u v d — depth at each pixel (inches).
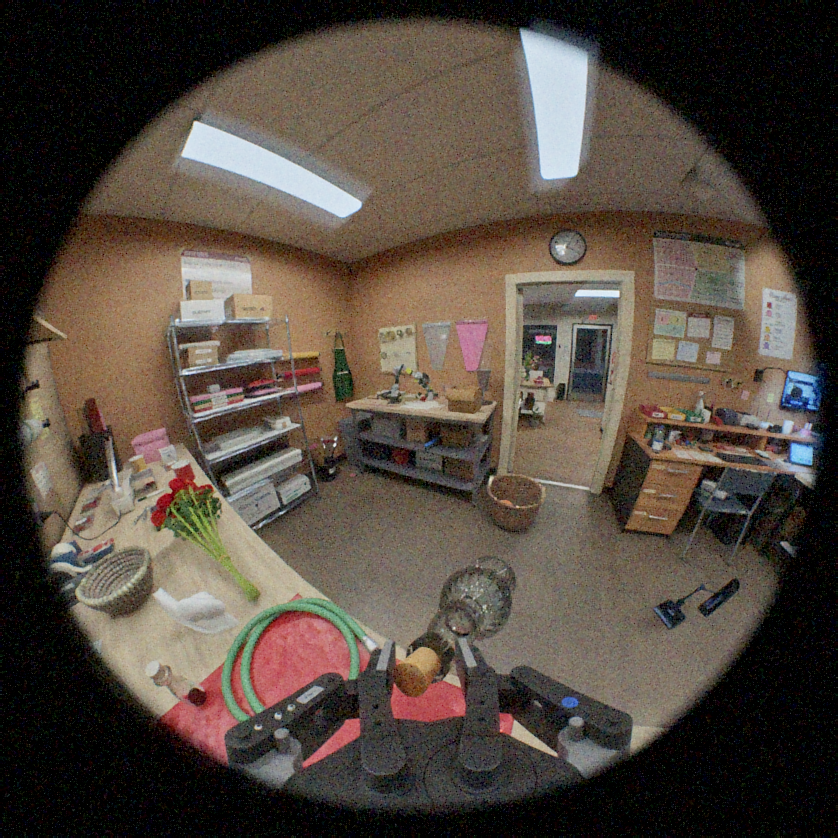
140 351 39.88
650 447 49.99
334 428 111.31
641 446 52.62
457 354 91.33
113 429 35.31
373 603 45.02
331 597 45.89
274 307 75.20
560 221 57.77
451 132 30.45
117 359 34.76
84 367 27.41
